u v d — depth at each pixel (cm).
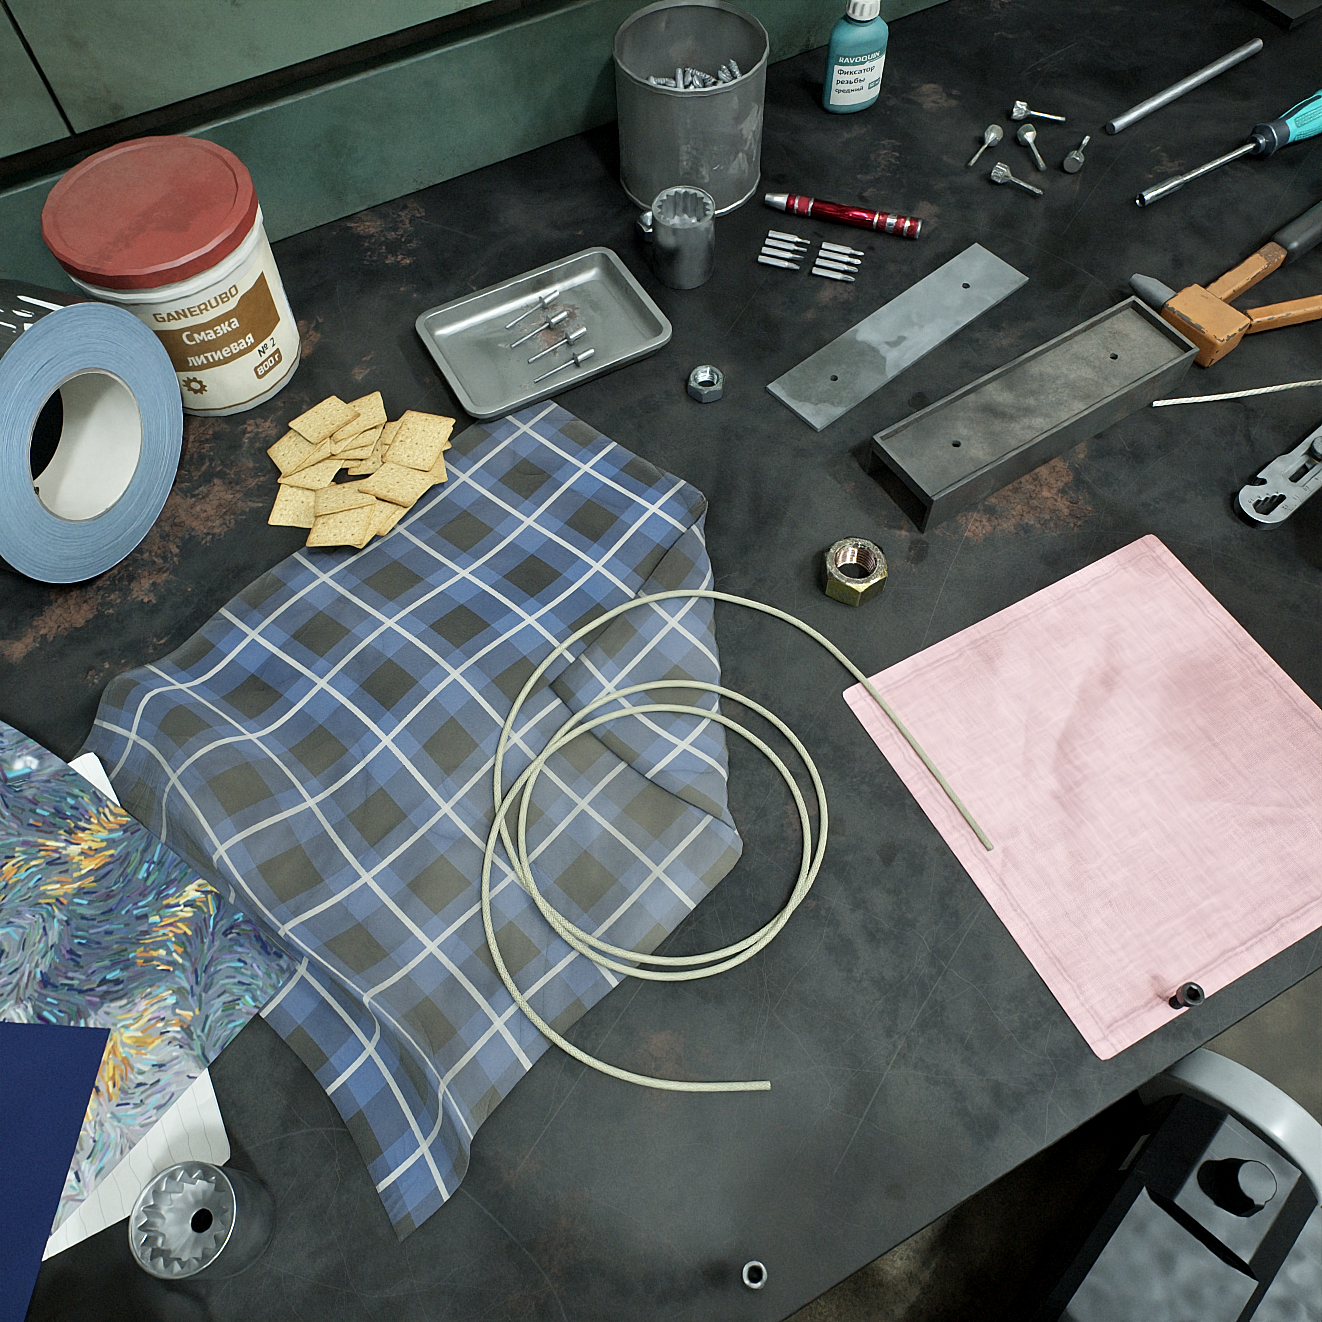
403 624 59.4
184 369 62.9
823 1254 44.7
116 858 52.7
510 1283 44.3
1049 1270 109.6
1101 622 58.8
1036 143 78.2
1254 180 76.0
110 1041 49.0
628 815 53.9
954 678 57.3
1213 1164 106.6
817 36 83.1
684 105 67.5
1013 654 58.0
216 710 55.7
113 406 59.5
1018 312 70.2
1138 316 66.4
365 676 57.9
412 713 56.8
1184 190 75.6
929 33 84.8
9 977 50.5
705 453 65.0
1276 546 61.2
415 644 58.8
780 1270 44.4
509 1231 45.2
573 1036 49.0
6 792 53.2
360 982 47.7
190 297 58.7
